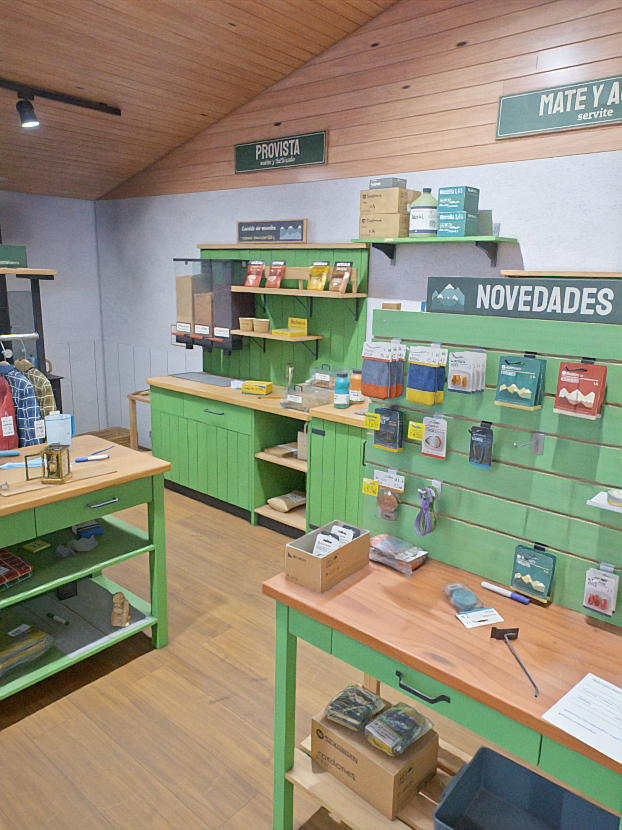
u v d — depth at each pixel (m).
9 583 2.277
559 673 1.359
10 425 2.795
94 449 2.761
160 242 5.084
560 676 1.349
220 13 3.223
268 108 4.113
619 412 1.462
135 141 4.531
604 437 1.493
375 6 3.399
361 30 3.571
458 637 1.478
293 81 3.941
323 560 1.638
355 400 3.633
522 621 1.554
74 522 2.343
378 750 1.724
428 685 1.423
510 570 1.711
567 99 2.909
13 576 2.272
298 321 4.054
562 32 2.899
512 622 1.549
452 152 3.328
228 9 3.197
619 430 1.469
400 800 1.692
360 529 1.825
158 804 1.987
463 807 1.698
